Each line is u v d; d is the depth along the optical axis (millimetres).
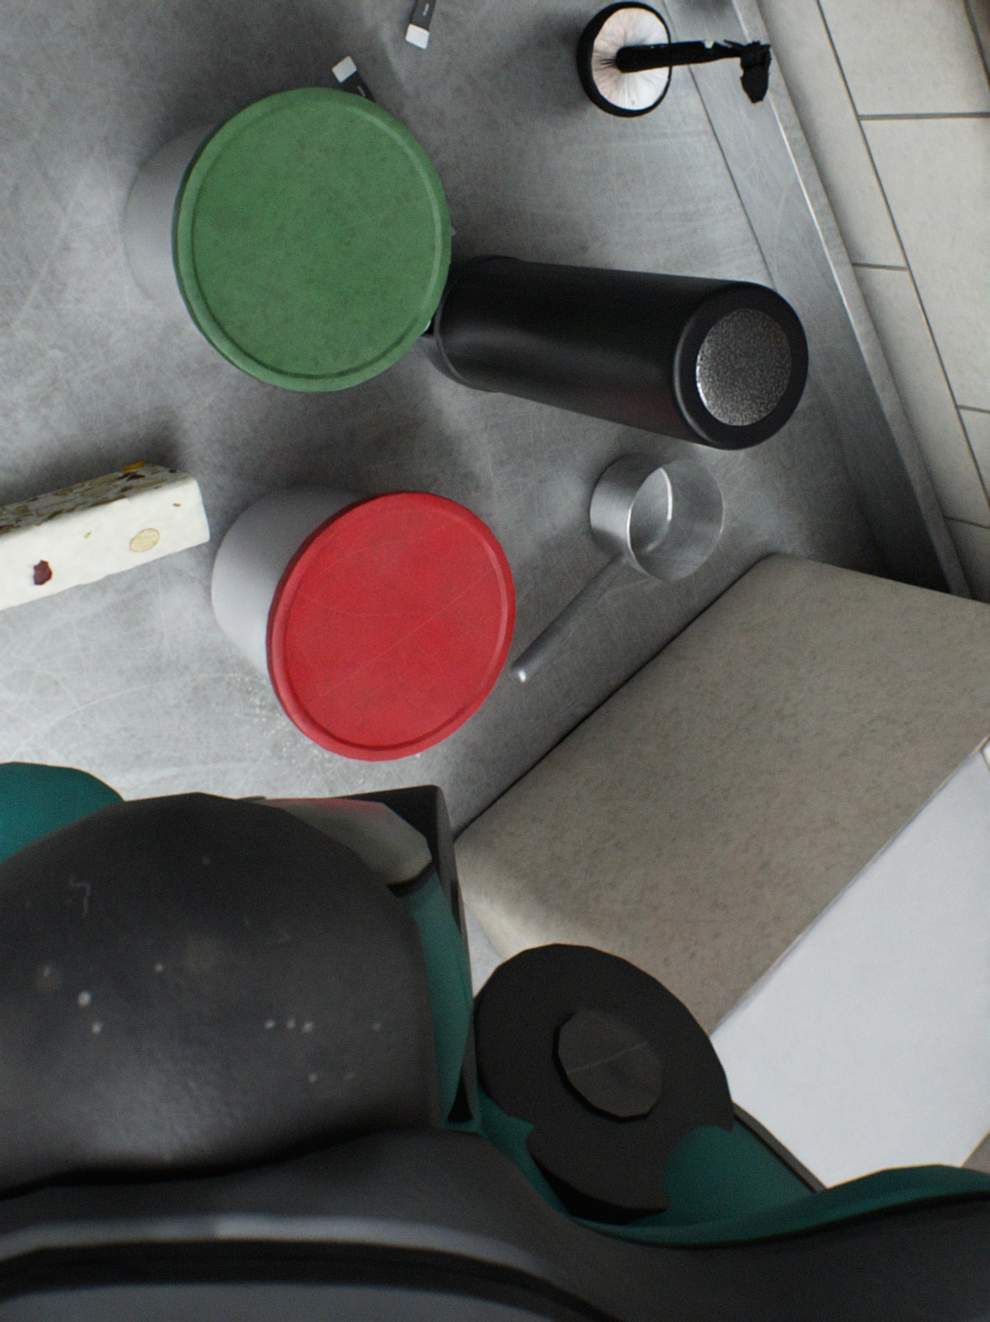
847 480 1042
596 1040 118
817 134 885
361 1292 53
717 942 739
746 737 858
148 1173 56
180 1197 55
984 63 757
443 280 707
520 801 902
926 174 836
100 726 767
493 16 823
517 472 885
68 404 729
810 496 1024
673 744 882
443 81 812
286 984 61
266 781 826
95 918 61
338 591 706
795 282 953
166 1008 58
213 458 776
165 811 67
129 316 738
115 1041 58
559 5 845
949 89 785
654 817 837
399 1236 55
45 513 700
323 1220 55
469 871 878
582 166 873
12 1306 51
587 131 870
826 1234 71
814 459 1020
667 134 903
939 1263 68
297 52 763
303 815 79
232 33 742
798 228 917
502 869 858
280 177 654
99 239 723
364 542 710
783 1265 69
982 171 803
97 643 758
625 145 887
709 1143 114
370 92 784
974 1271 67
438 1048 76
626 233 899
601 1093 114
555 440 896
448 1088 77
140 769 783
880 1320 65
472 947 928
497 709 907
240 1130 58
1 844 155
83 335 727
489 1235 57
